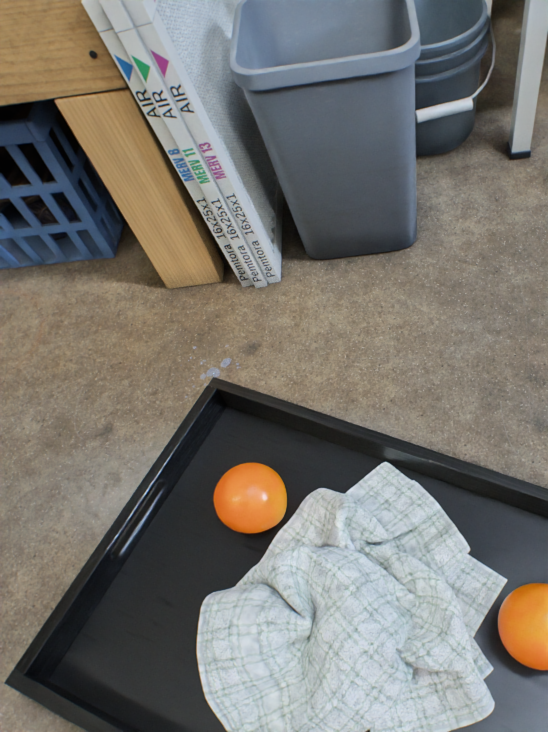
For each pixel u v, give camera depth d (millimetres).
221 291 906
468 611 622
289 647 580
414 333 830
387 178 793
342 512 636
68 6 585
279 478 670
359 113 708
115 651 638
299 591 589
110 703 611
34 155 954
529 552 652
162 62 622
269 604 572
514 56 1156
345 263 912
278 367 822
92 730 561
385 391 785
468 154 1018
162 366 842
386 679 552
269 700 575
